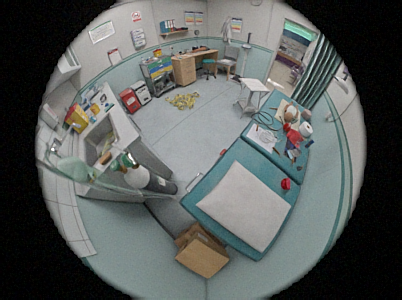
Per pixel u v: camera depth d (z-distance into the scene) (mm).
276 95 1025
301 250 171
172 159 1404
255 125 776
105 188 258
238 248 380
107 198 521
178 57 1632
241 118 1740
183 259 469
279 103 942
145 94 1892
